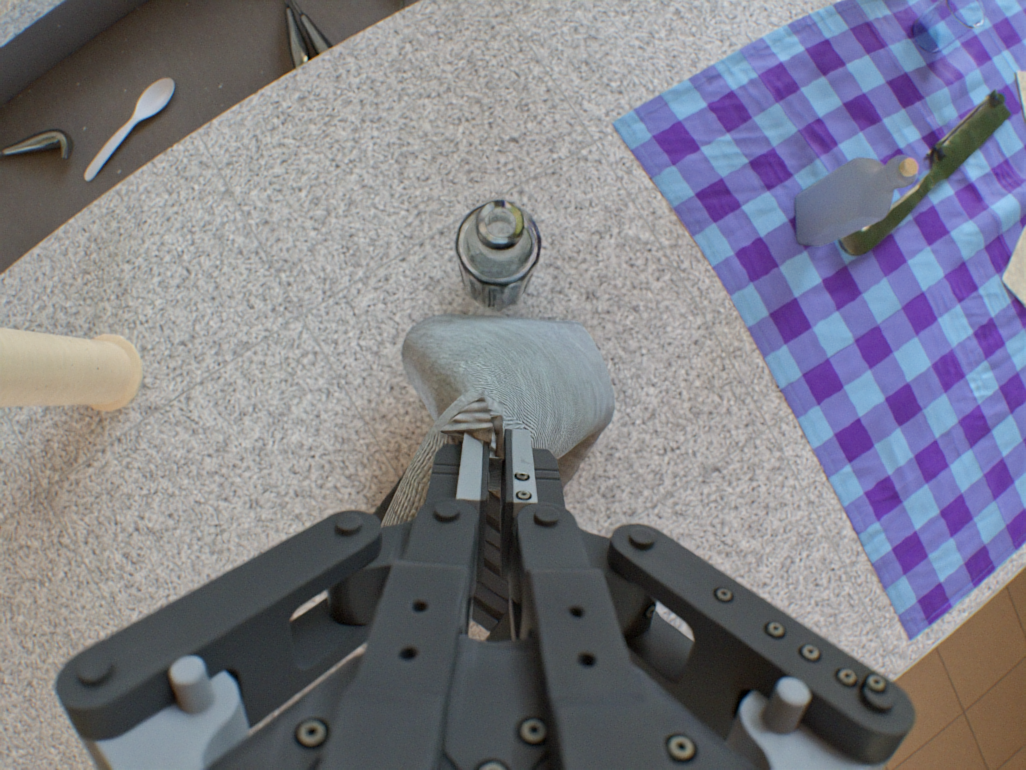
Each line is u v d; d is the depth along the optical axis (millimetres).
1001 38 511
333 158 473
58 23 509
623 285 484
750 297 489
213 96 566
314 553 96
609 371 483
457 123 479
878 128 499
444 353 265
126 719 66
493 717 71
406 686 68
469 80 480
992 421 501
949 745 1412
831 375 492
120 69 560
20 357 324
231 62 567
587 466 481
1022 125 510
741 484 488
